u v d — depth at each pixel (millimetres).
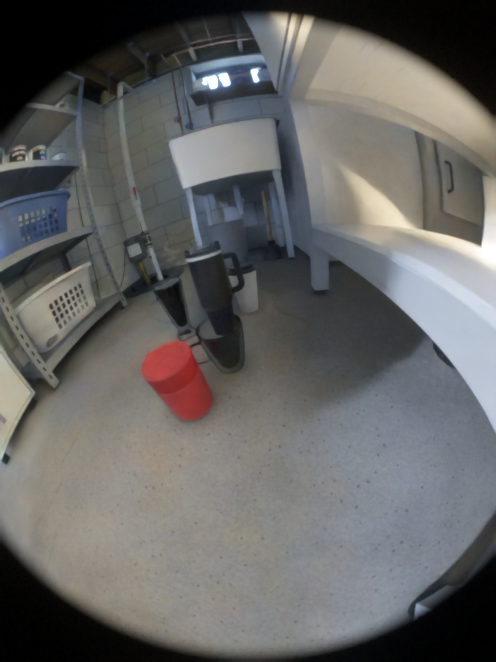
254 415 293
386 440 204
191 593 60
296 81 131
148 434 281
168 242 1428
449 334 97
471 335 72
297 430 258
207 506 178
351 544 103
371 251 204
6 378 225
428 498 107
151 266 1550
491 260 142
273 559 109
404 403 240
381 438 210
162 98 520
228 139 578
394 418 227
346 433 234
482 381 59
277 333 466
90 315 665
